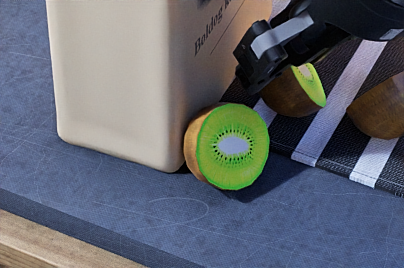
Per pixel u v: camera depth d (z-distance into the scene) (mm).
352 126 807
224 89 827
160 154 766
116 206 755
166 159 767
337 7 670
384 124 767
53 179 771
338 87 836
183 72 726
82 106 766
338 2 667
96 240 754
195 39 735
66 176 774
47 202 757
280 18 734
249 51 712
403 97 760
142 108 746
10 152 789
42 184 768
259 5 861
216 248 731
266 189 768
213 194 764
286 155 789
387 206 759
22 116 814
